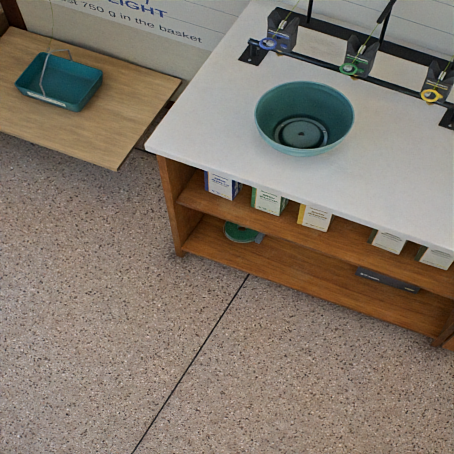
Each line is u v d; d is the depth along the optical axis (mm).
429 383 2479
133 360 2506
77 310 2559
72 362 2504
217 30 2215
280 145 1746
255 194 2105
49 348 2519
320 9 1966
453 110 1888
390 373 2490
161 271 2601
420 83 1916
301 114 1870
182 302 2567
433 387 2475
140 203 2678
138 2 2224
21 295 2575
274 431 2433
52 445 2418
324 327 2539
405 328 2451
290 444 2420
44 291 2579
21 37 2613
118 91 2544
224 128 1877
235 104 1898
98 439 2425
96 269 2603
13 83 2556
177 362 2504
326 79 1919
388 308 2458
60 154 2737
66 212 2668
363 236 2163
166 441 2423
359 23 1961
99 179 2706
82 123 2507
